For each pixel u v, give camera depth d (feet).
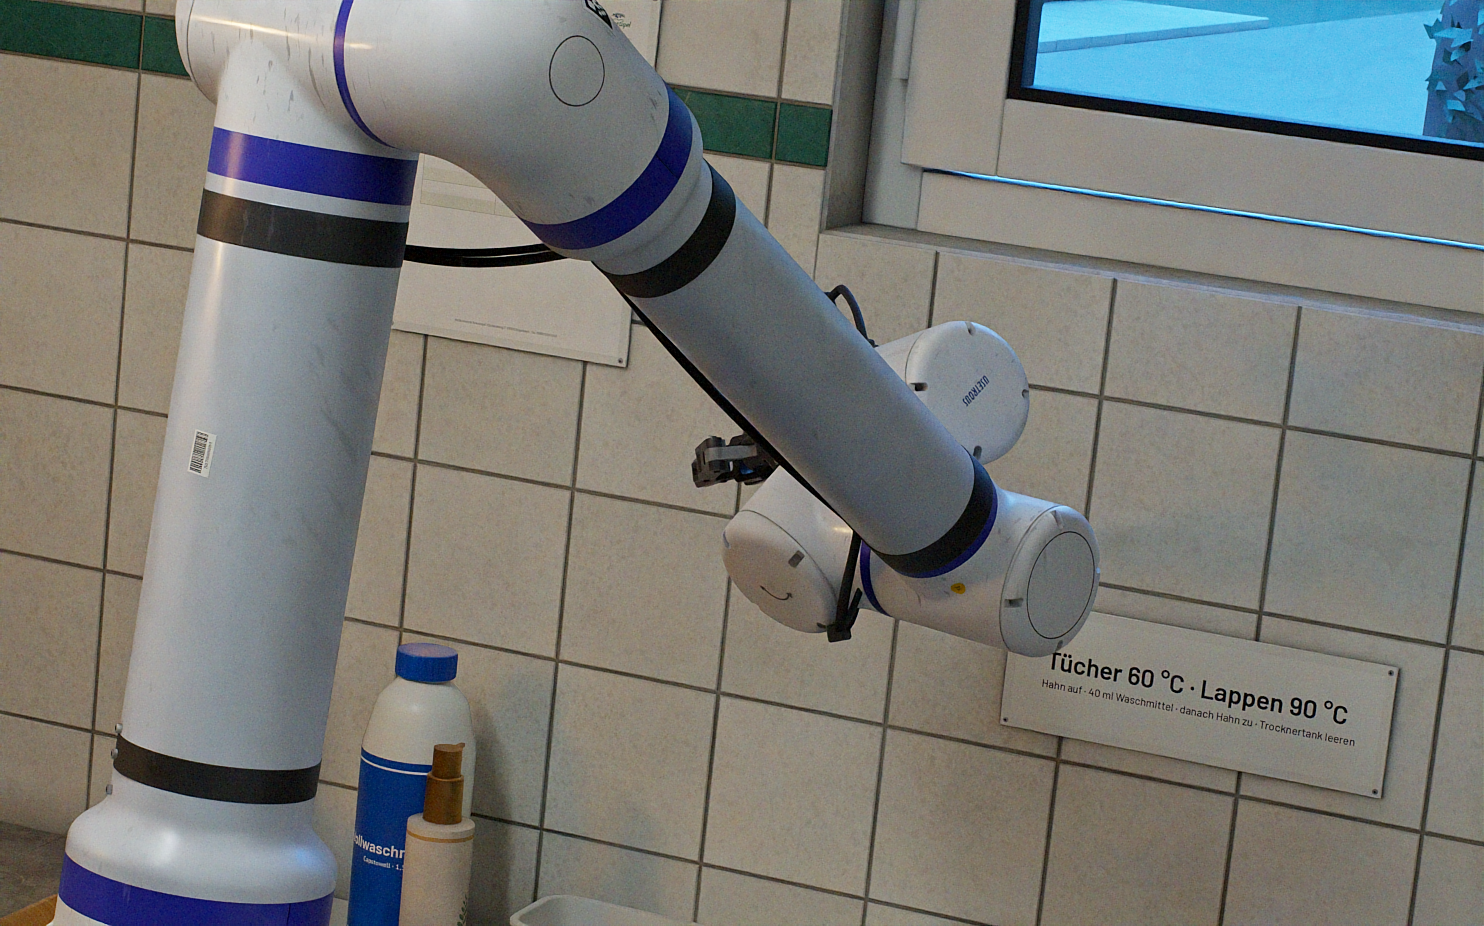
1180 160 9.794
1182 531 9.688
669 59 10.058
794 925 10.256
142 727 6.907
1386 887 9.606
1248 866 9.740
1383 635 9.531
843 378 7.271
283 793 6.929
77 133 10.790
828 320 7.224
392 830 10.131
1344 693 9.561
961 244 9.957
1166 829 9.812
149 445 10.837
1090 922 9.927
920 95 10.043
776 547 8.013
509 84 6.450
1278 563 9.602
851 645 10.083
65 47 10.768
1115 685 9.792
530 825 10.537
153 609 6.902
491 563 10.464
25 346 10.953
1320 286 9.757
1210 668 9.688
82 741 11.058
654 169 6.691
